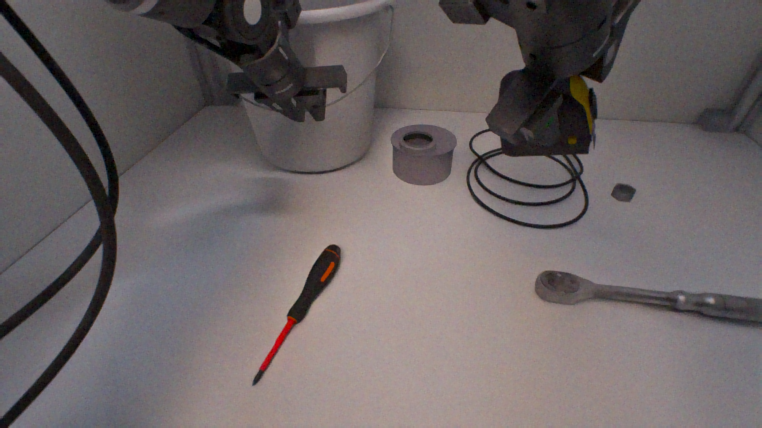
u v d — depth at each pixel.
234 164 0.728
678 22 0.719
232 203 0.633
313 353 0.420
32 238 0.556
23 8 0.518
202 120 0.879
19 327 0.451
